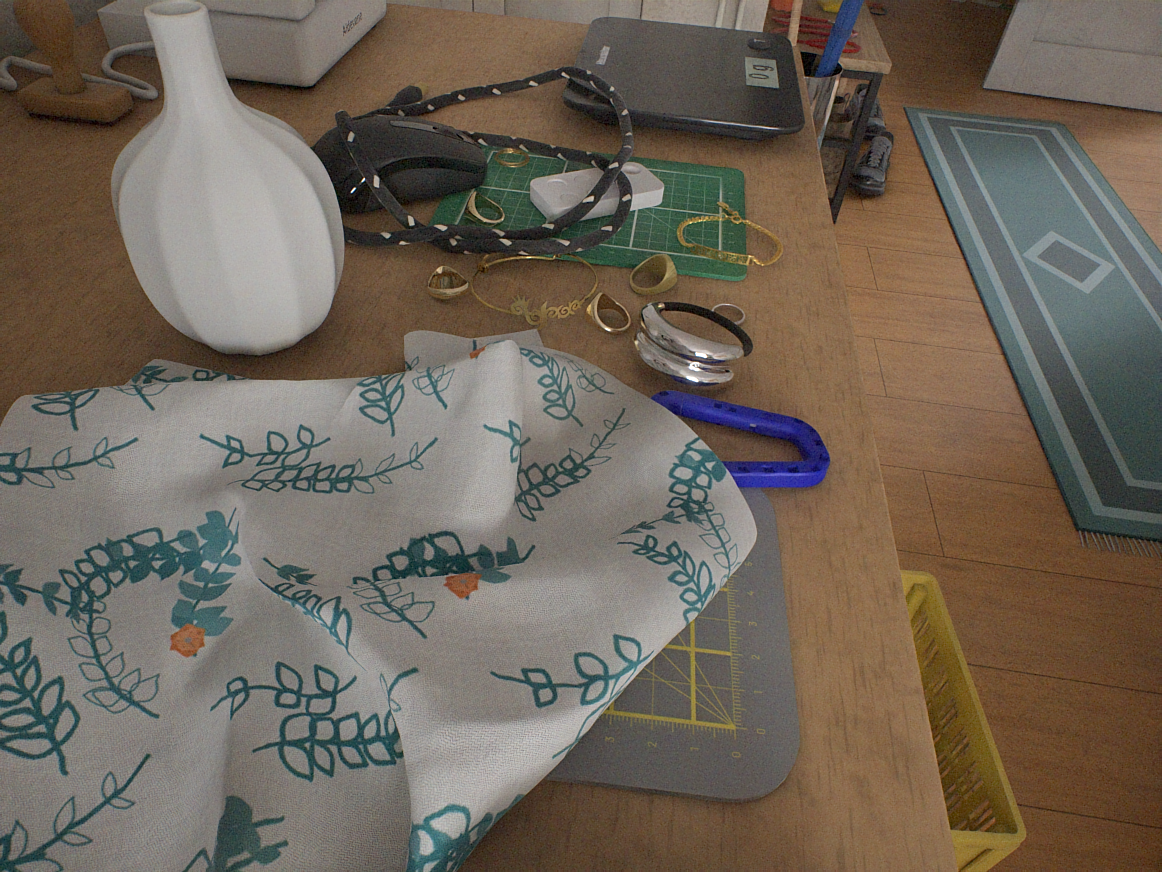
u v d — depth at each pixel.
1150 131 2.967
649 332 0.348
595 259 0.426
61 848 0.206
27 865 0.202
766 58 0.621
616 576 0.249
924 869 0.217
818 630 0.270
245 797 0.196
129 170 0.290
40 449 0.269
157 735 0.230
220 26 0.543
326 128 0.533
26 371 0.342
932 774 0.236
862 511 0.310
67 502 0.264
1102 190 2.567
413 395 0.295
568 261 0.429
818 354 0.382
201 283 0.303
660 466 0.303
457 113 0.562
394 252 0.427
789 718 0.243
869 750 0.240
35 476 0.262
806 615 0.274
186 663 0.247
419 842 0.186
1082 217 2.424
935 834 0.224
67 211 0.439
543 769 0.209
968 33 3.715
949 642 1.091
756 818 0.224
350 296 0.395
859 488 0.319
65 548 0.253
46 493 0.260
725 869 0.214
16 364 0.345
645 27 0.659
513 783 0.203
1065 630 1.344
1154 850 1.092
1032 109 3.063
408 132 0.454
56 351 0.353
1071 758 1.181
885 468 1.602
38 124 0.514
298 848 0.196
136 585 0.265
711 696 0.247
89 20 0.683
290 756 0.210
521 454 0.307
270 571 0.249
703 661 0.256
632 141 0.492
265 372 0.350
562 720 0.209
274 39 0.544
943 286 2.108
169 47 0.273
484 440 0.273
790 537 0.299
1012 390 1.806
